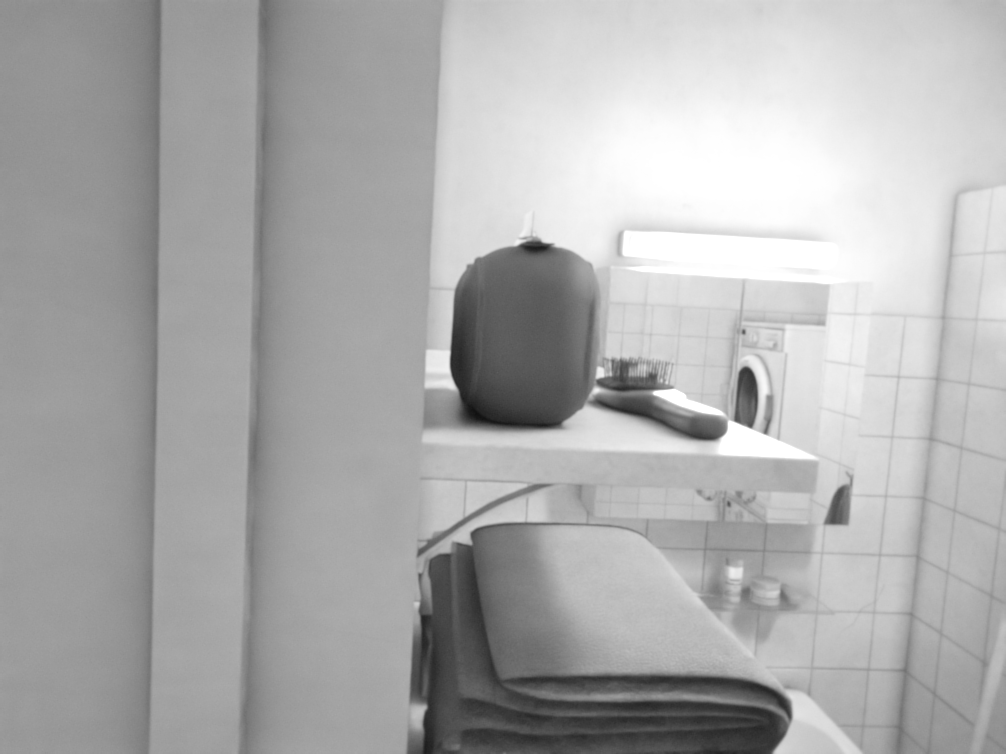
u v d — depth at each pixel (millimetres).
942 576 1968
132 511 267
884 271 1993
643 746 546
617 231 1923
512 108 1871
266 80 257
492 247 1899
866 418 2020
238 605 261
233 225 248
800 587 2051
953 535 1935
